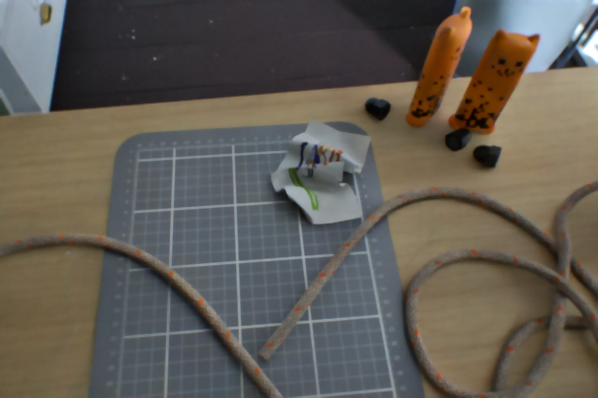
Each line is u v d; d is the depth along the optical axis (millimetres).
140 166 413
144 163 415
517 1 1275
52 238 372
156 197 399
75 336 344
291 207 397
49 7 1488
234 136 432
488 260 380
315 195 393
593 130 448
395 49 1743
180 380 328
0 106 1233
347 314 353
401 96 463
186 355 336
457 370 338
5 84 1313
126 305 353
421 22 1817
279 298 358
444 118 451
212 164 416
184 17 1802
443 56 374
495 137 441
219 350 338
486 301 364
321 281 357
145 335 342
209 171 413
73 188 404
